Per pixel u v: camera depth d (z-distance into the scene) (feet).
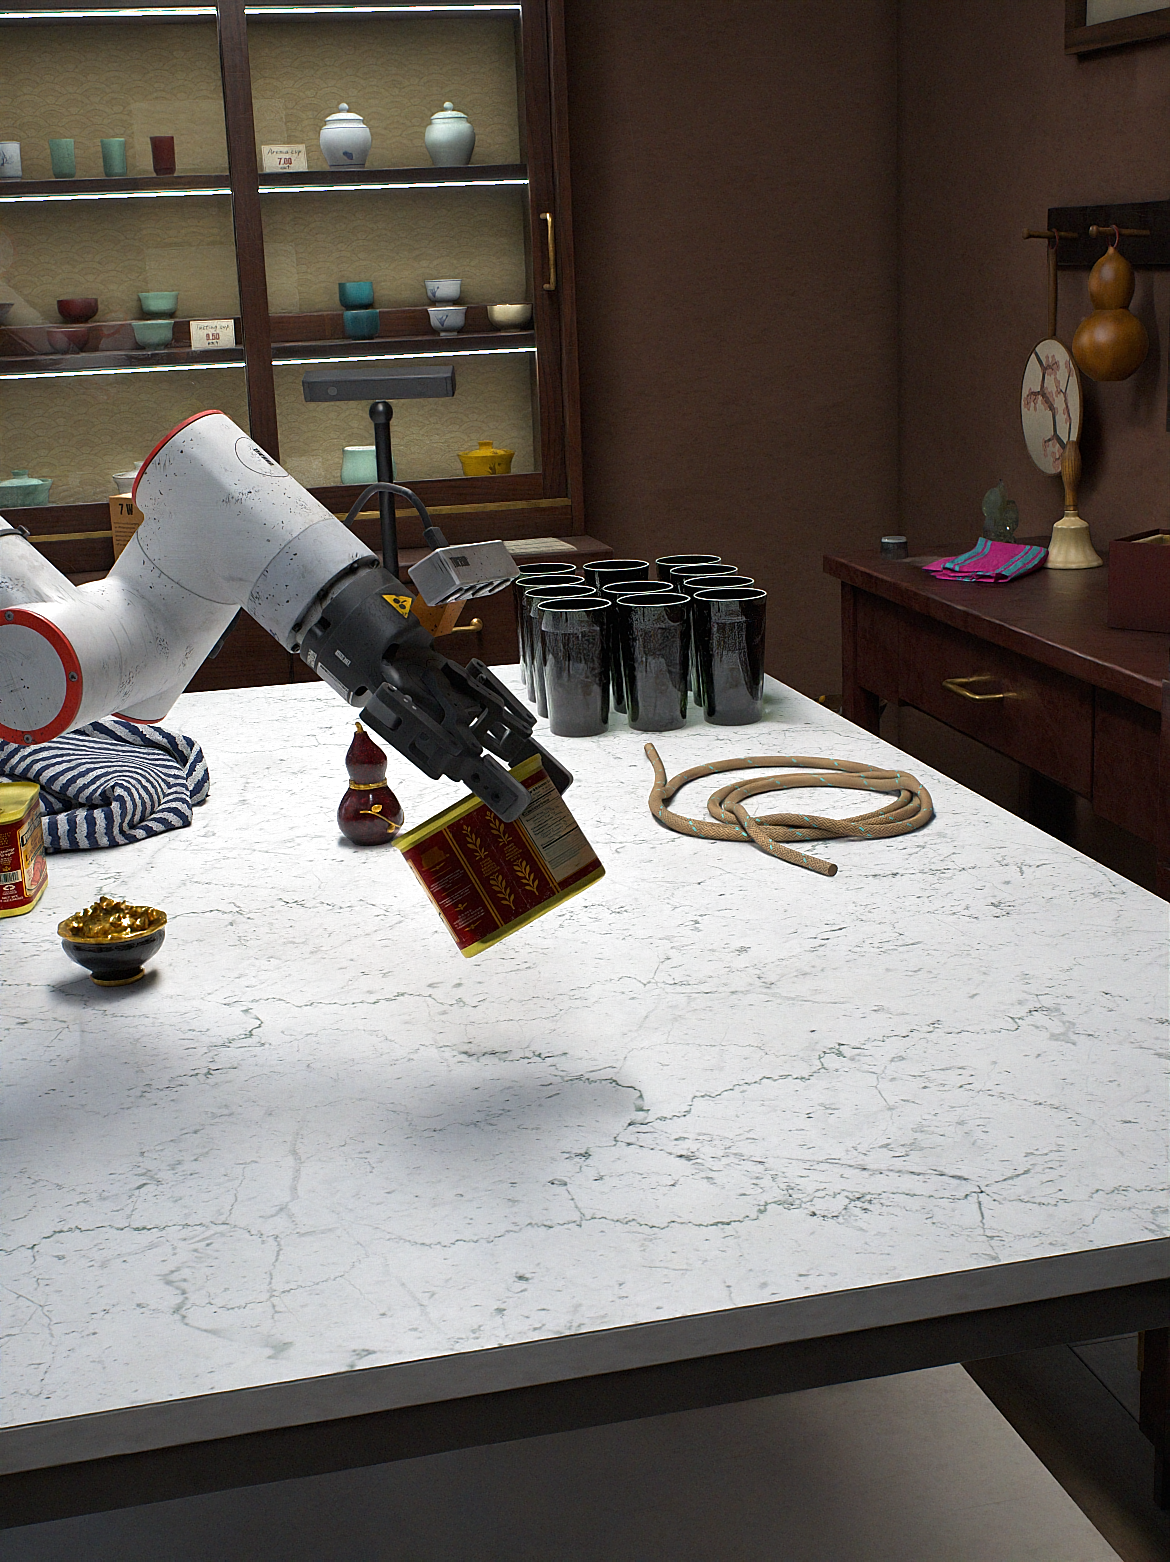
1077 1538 5.289
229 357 9.681
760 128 10.765
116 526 9.348
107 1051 4.273
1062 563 8.634
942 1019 4.255
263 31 10.040
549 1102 3.924
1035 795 9.659
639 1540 5.356
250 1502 5.592
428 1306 3.183
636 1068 4.069
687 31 10.563
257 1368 3.026
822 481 11.301
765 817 5.609
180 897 5.292
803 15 10.677
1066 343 9.263
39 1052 4.284
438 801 6.113
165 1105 3.986
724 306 10.946
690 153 10.714
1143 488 8.701
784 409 11.155
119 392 10.288
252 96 10.100
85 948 4.578
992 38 9.702
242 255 9.454
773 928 4.860
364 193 10.328
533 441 10.808
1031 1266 3.253
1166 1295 3.370
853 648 9.276
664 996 4.451
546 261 9.839
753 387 11.087
